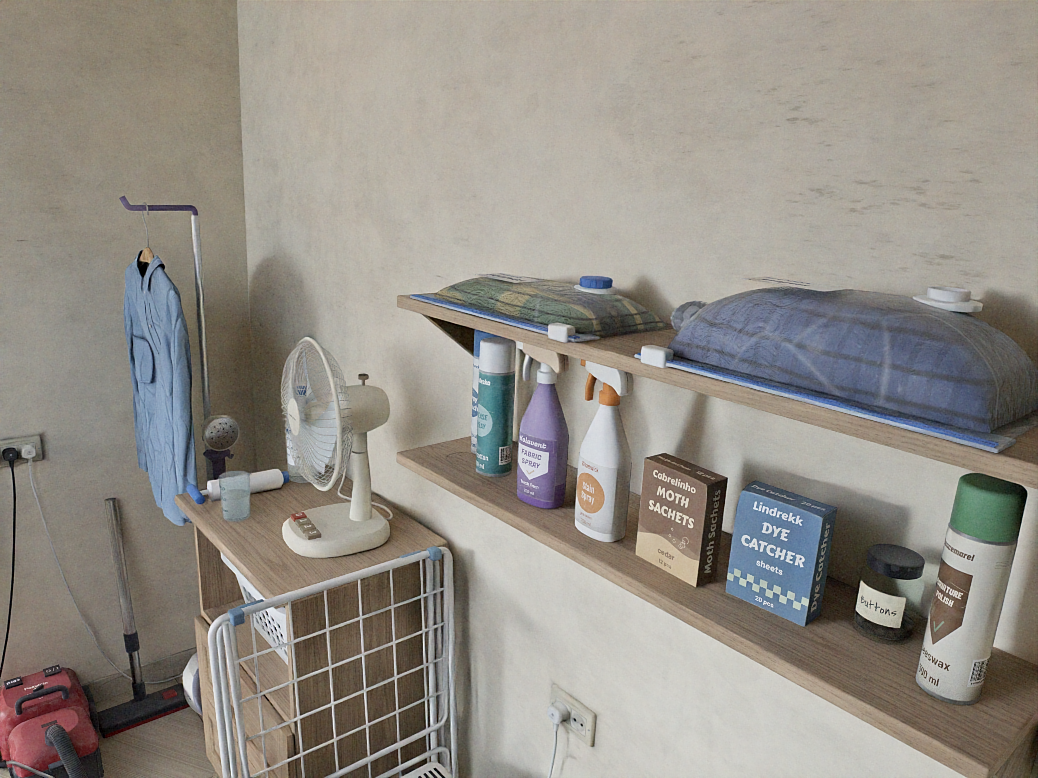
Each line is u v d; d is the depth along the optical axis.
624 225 1.278
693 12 1.120
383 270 1.879
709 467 1.213
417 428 1.859
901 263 0.946
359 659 1.719
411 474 1.910
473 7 1.492
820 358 0.819
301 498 1.985
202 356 2.213
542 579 1.572
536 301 1.167
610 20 1.240
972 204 0.875
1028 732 0.829
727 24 1.081
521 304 1.182
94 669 2.498
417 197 1.725
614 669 1.444
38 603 2.341
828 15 0.970
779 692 1.169
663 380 0.957
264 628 1.903
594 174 1.313
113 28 2.128
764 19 1.037
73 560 2.381
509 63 1.436
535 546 1.575
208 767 2.269
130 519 2.468
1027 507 0.874
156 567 2.558
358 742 1.772
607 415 1.121
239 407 2.622
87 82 2.118
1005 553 0.763
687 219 1.180
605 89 1.268
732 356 0.901
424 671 1.747
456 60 1.554
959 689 0.804
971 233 0.880
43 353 2.201
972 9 0.846
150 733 2.393
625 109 1.242
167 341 1.997
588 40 1.281
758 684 1.197
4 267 2.091
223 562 2.064
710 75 1.114
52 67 2.057
